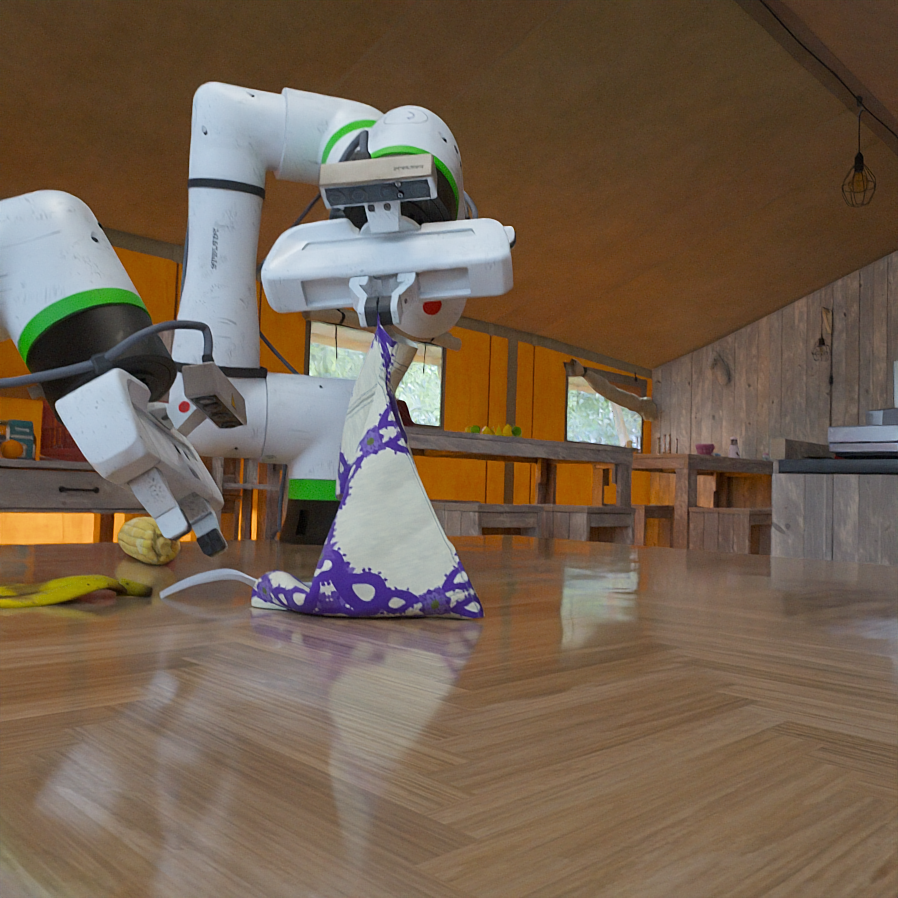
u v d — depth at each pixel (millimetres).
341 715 312
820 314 6566
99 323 644
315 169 1202
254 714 310
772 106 4227
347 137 1130
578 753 276
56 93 3194
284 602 559
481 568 938
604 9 3362
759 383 6878
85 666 380
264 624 511
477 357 5967
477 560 1046
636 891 180
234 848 195
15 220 658
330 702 331
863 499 2519
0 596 576
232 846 196
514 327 6233
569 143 4125
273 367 4754
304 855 193
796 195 5158
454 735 292
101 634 460
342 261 672
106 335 641
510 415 6216
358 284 656
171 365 683
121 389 577
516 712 325
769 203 5196
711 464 5599
